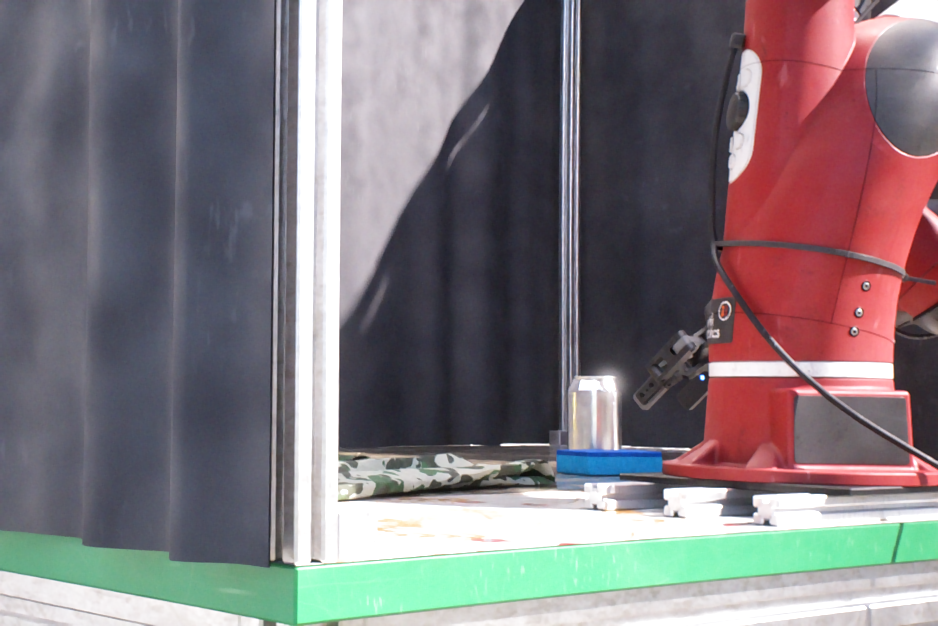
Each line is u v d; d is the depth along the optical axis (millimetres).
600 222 2906
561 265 2909
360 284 2584
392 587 813
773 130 1217
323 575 782
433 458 1511
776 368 1187
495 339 2805
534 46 2919
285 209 799
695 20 2770
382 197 2640
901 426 1175
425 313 2703
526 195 2895
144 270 851
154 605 881
